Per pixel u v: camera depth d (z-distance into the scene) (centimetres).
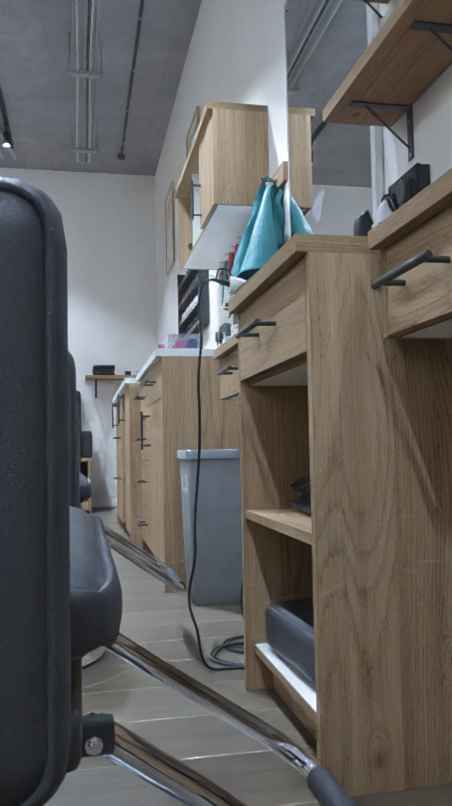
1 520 32.5
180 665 175.8
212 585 243.2
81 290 689.5
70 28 459.7
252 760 121.5
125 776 116.4
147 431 331.3
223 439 272.9
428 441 113.8
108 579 41.9
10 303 33.1
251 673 156.9
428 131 153.3
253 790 110.8
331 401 111.0
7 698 32.1
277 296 129.2
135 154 657.2
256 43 300.7
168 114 580.2
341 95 156.0
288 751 80.0
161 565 211.2
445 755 111.4
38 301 33.9
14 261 33.3
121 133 613.2
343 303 112.3
